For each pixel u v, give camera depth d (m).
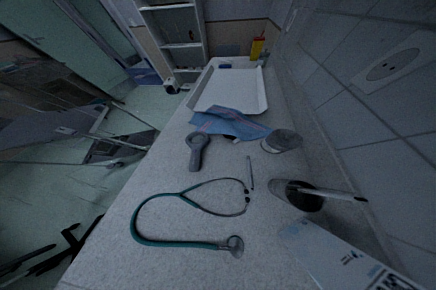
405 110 0.136
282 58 0.559
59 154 1.339
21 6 1.059
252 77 0.506
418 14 0.137
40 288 0.681
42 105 1.371
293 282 0.160
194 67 1.703
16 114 1.215
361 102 0.185
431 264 0.105
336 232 0.183
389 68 0.153
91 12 2.298
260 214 0.213
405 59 0.139
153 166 0.290
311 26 0.358
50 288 0.679
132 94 2.209
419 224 0.115
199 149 0.288
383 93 0.158
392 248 0.129
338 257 0.121
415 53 0.132
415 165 0.123
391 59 0.152
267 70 0.648
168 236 0.200
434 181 0.110
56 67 1.197
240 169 0.272
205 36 1.349
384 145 0.149
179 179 0.265
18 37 1.165
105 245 0.196
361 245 0.149
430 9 0.128
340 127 0.213
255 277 0.165
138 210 0.224
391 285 0.088
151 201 0.237
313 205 0.166
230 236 0.195
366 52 0.188
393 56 0.151
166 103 1.934
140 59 3.564
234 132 0.302
